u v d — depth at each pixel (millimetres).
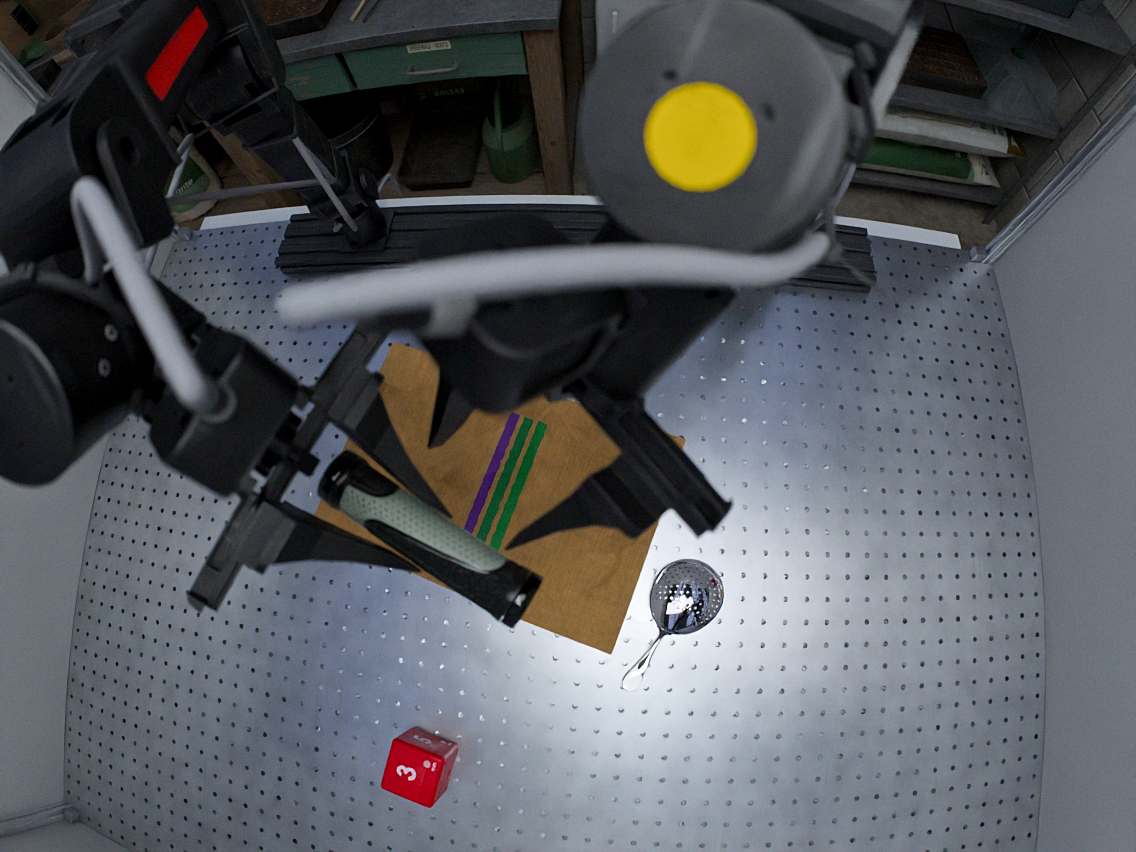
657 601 568
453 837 503
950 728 506
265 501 213
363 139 1437
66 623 572
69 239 159
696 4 99
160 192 186
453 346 130
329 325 700
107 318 153
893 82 143
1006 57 1364
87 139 146
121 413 165
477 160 1627
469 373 130
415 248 128
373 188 615
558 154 1338
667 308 183
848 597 562
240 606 589
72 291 139
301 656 570
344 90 1097
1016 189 1520
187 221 1661
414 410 652
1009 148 1382
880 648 542
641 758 526
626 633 566
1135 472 418
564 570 588
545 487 616
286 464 235
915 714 515
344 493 272
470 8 949
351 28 962
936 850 462
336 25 972
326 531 234
